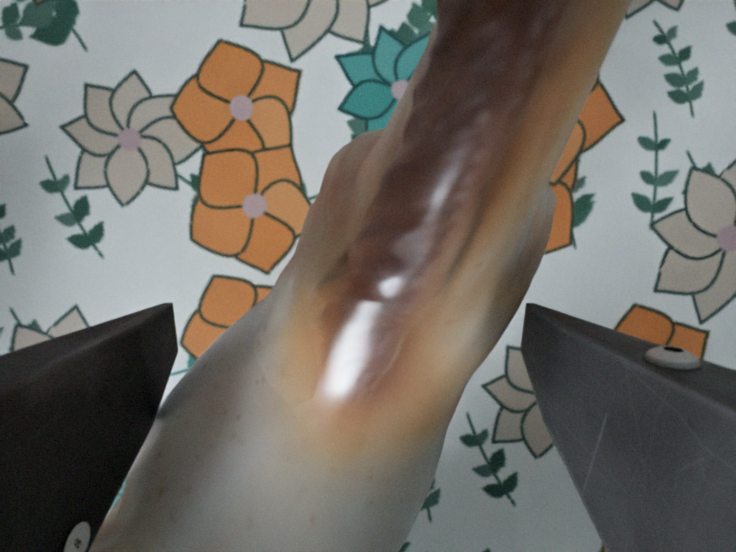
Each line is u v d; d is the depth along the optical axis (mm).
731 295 198
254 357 82
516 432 200
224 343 90
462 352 72
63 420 65
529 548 203
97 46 186
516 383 199
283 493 73
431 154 52
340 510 75
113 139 189
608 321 198
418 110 54
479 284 66
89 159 189
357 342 66
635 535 67
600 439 73
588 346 75
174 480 78
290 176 191
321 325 68
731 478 52
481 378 198
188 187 191
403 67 190
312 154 191
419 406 75
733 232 197
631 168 194
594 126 193
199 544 73
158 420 87
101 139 189
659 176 195
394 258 59
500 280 69
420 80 53
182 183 190
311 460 73
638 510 66
